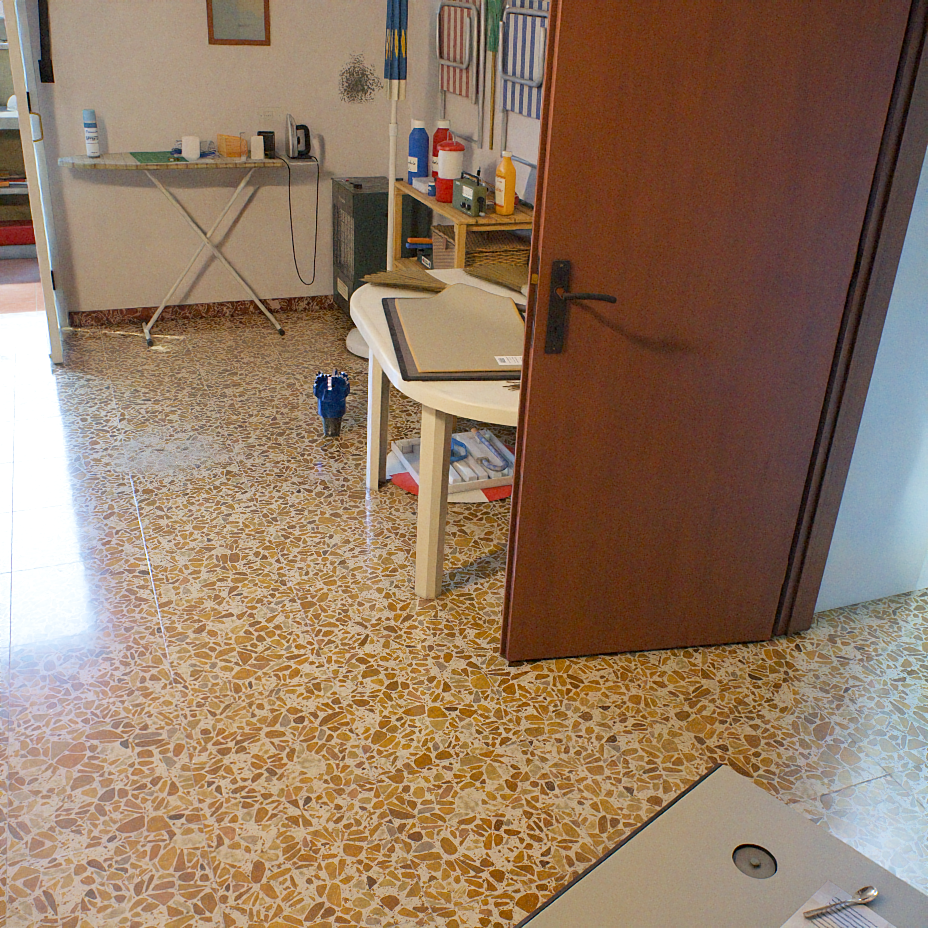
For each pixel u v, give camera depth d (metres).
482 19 4.218
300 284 5.453
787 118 2.203
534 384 2.376
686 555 2.692
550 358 2.354
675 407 2.479
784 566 2.776
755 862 1.370
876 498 2.922
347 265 5.159
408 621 2.901
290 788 2.284
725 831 1.418
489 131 4.375
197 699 2.546
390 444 3.991
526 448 2.450
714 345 2.422
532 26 3.761
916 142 2.329
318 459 3.836
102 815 2.183
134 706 2.510
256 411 4.224
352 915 1.982
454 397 2.581
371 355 3.410
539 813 2.252
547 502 2.532
